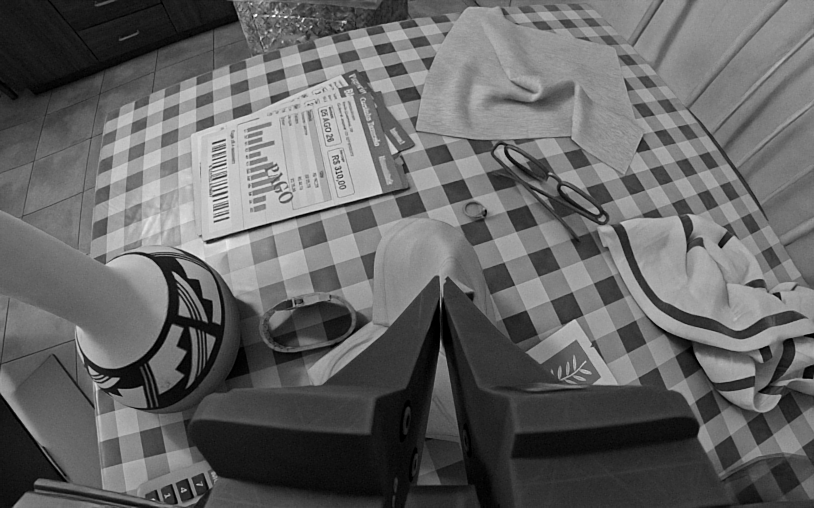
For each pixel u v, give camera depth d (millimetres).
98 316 193
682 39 821
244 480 56
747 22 648
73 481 864
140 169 407
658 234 355
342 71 472
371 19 839
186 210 384
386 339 88
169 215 381
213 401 50
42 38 1313
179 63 1595
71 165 1343
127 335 213
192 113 443
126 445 284
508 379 72
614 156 426
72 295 171
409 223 307
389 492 60
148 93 1512
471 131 431
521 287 359
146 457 281
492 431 61
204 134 422
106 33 1417
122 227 374
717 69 612
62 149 1382
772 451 291
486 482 68
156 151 418
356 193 390
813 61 565
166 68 1583
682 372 326
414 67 477
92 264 188
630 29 976
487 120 439
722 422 304
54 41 1343
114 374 216
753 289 297
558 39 517
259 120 431
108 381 218
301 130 424
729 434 299
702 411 310
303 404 50
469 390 80
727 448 294
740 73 707
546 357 329
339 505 53
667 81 929
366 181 396
